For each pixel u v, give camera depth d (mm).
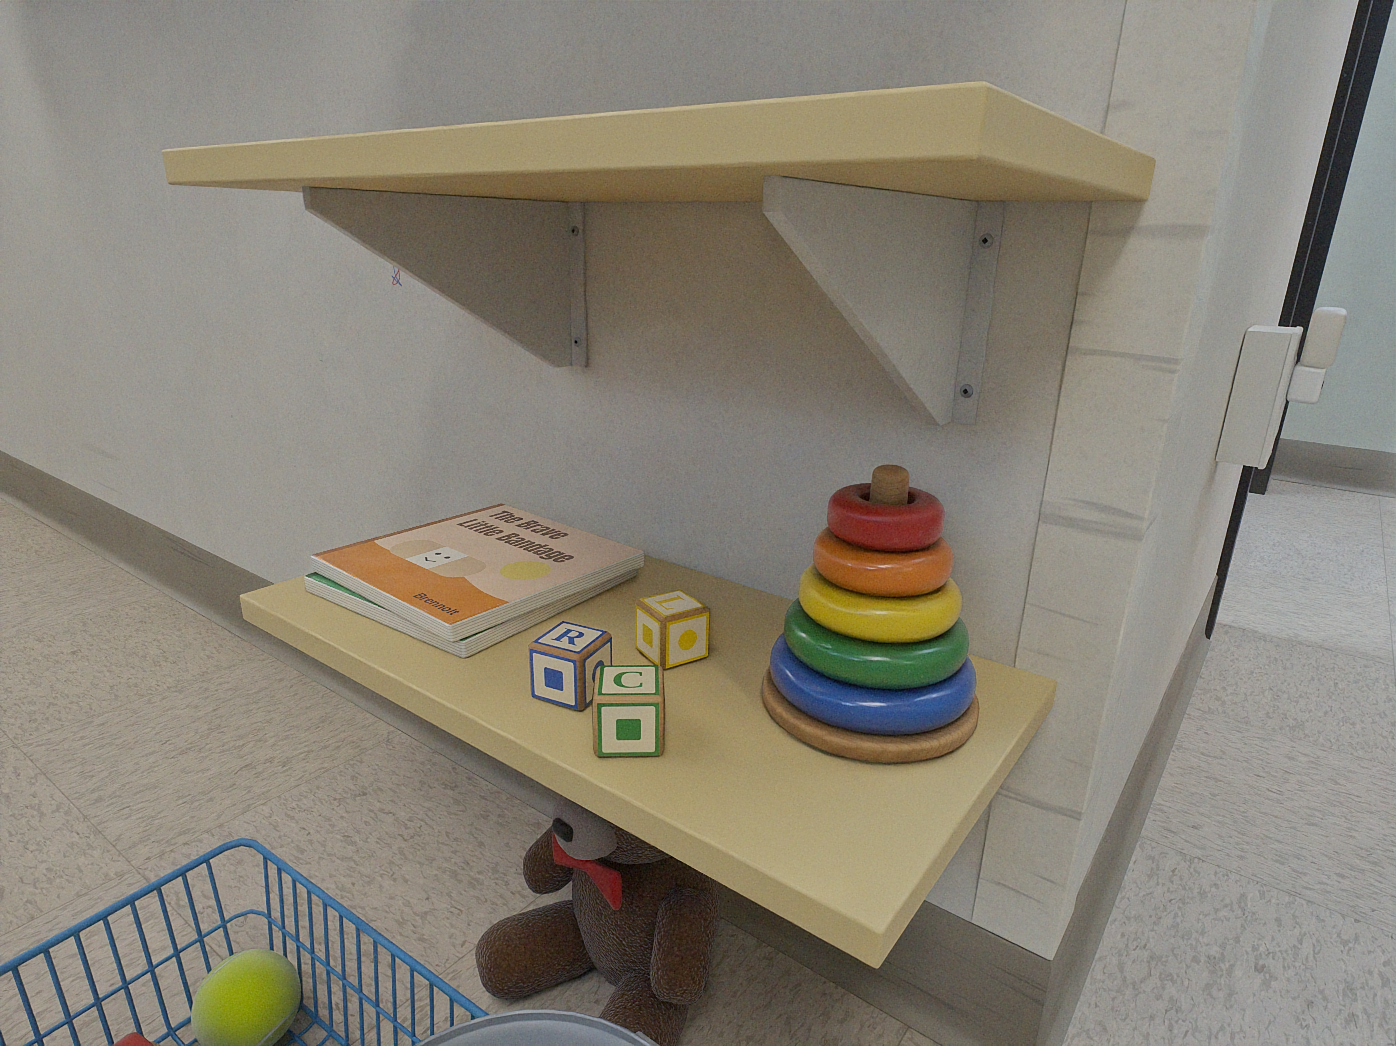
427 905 709
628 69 562
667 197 497
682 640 488
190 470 1151
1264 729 998
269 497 1031
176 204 983
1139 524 441
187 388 1091
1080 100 411
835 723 407
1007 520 486
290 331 903
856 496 414
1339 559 1551
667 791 383
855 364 518
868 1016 617
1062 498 462
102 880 727
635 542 672
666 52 541
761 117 255
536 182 374
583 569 565
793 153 251
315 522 978
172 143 952
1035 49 417
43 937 668
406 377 799
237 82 843
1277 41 463
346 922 689
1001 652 509
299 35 764
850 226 342
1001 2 420
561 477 705
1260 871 770
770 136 254
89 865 744
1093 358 434
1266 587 1415
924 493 421
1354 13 944
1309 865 779
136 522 1316
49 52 1082
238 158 435
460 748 905
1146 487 435
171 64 910
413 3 667
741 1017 614
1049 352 449
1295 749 959
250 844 604
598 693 398
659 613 483
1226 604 1344
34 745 911
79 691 1017
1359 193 1856
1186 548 703
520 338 611
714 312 570
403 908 705
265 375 960
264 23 791
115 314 1168
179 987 627
